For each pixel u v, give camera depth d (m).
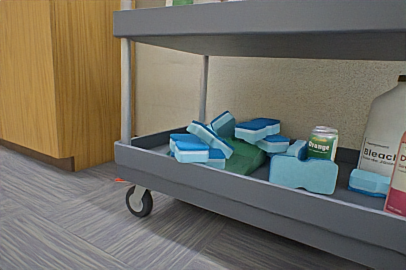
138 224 0.741
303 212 0.469
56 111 0.972
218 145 0.731
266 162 0.769
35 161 1.165
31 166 1.105
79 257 0.595
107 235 0.682
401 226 0.397
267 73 0.971
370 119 0.669
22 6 0.964
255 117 1.023
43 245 0.626
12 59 1.062
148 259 0.605
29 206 0.794
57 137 0.993
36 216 0.744
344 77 0.848
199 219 0.789
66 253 0.605
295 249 0.679
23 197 0.844
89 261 0.585
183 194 0.617
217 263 0.608
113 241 0.659
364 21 0.378
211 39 0.560
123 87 0.665
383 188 0.572
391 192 0.471
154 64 1.229
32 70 1.001
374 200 0.561
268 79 0.973
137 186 0.736
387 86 0.795
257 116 1.018
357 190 0.594
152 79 1.250
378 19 0.370
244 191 0.522
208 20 0.501
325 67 0.871
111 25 1.113
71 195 0.880
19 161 1.151
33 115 1.051
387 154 0.643
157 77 1.233
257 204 0.513
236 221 0.793
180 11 0.528
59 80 0.959
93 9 1.028
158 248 0.645
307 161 0.591
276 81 0.959
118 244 0.649
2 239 0.637
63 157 1.027
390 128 0.632
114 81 1.177
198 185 0.578
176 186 0.623
